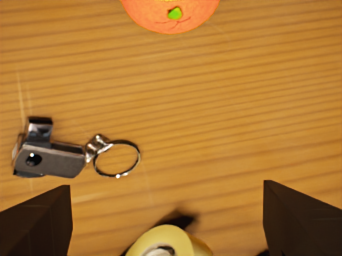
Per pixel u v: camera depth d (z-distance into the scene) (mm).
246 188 504
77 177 462
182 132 463
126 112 444
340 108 485
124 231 498
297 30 442
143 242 500
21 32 398
